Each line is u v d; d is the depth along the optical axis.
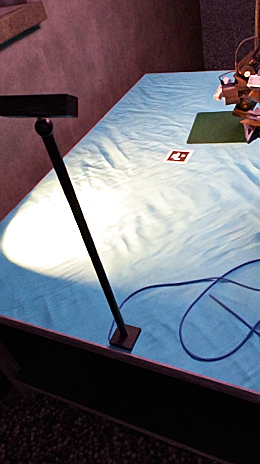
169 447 1.402
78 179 1.499
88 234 0.678
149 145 1.601
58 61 1.731
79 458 1.431
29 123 1.610
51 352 1.528
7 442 1.526
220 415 1.228
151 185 1.374
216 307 0.927
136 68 2.438
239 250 1.055
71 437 1.495
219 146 1.490
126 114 1.882
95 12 1.947
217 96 1.473
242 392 0.776
